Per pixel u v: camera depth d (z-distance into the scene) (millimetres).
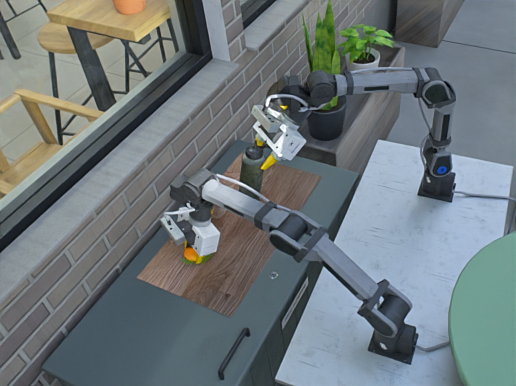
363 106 2190
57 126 2400
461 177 1672
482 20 3469
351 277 1180
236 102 1892
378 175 1699
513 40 3267
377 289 1191
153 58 3355
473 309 1153
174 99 1638
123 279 1495
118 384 1271
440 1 3054
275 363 1511
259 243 1560
